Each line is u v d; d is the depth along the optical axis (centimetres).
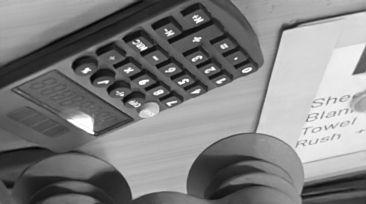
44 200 19.3
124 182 20.8
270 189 19.3
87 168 20.3
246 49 27.3
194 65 27.0
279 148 20.6
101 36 24.6
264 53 29.8
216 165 20.5
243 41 26.7
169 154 36.4
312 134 38.2
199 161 20.7
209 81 28.8
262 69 30.9
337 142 40.1
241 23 25.7
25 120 28.0
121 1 24.3
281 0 26.6
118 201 20.9
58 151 31.0
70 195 19.3
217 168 20.5
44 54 25.3
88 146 33.4
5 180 31.4
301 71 31.4
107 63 25.4
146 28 24.5
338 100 35.2
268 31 28.3
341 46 30.4
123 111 29.3
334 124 37.8
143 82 27.2
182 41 25.3
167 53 26.1
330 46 30.1
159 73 27.3
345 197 304.5
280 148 20.6
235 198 19.2
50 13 24.0
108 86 27.7
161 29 24.4
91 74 25.7
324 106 35.5
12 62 25.9
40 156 31.7
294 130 36.9
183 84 28.1
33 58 25.4
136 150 35.0
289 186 19.7
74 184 19.8
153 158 36.4
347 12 28.5
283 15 27.6
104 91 27.5
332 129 38.3
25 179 20.4
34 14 23.8
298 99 33.8
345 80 33.5
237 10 25.9
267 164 20.1
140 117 30.1
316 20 28.5
